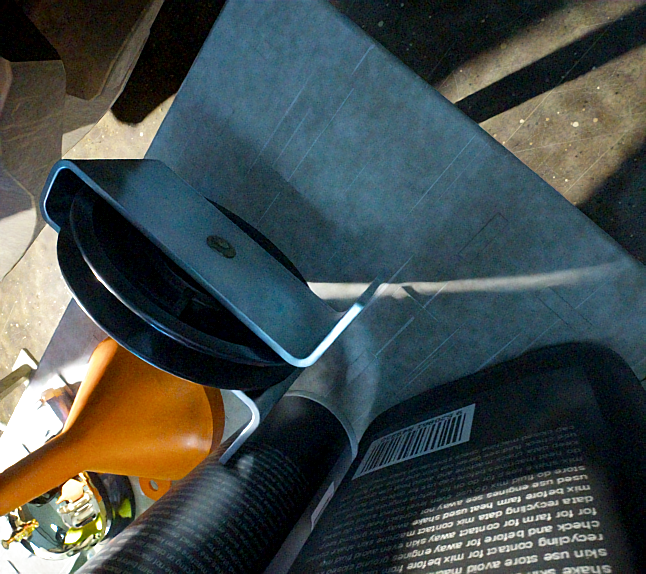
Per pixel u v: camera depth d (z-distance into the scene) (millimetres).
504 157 173
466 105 621
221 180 221
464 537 95
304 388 229
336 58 188
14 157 295
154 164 188
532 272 177
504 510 97
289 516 162
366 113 188
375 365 212
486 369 182
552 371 153
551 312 178
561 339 179
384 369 210
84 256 131
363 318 209
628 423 114
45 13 324
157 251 154
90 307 134
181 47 764
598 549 77
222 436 256
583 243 169
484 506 102
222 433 254
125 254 148
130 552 127
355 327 211
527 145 604
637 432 110
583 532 82
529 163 607
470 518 100
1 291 1087
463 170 179
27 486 186
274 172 209
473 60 605
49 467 195
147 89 808
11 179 319
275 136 205
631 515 82
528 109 594
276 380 163
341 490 152
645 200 567
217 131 215
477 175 177
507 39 585
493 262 182
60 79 289
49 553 272
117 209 150
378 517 121
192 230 166
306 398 222
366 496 136
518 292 181
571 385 139
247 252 180
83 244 133
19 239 483
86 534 277
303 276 216
